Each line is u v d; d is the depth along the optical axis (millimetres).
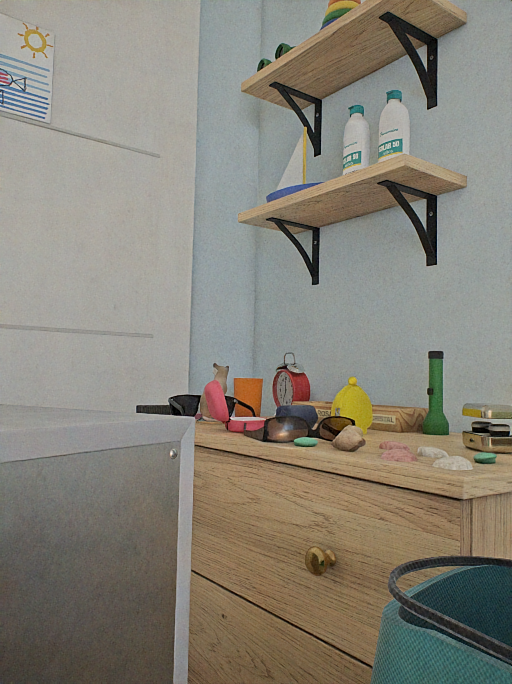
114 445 460
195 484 1008
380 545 679
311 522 773
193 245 1539
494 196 1076
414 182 1102
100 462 448
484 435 789
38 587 398
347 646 710
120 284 1352
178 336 1435
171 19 1460
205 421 1159
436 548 619
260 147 1671
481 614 338
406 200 1125
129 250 1368
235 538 906
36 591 397
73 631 423
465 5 1151
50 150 1270
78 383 1285
